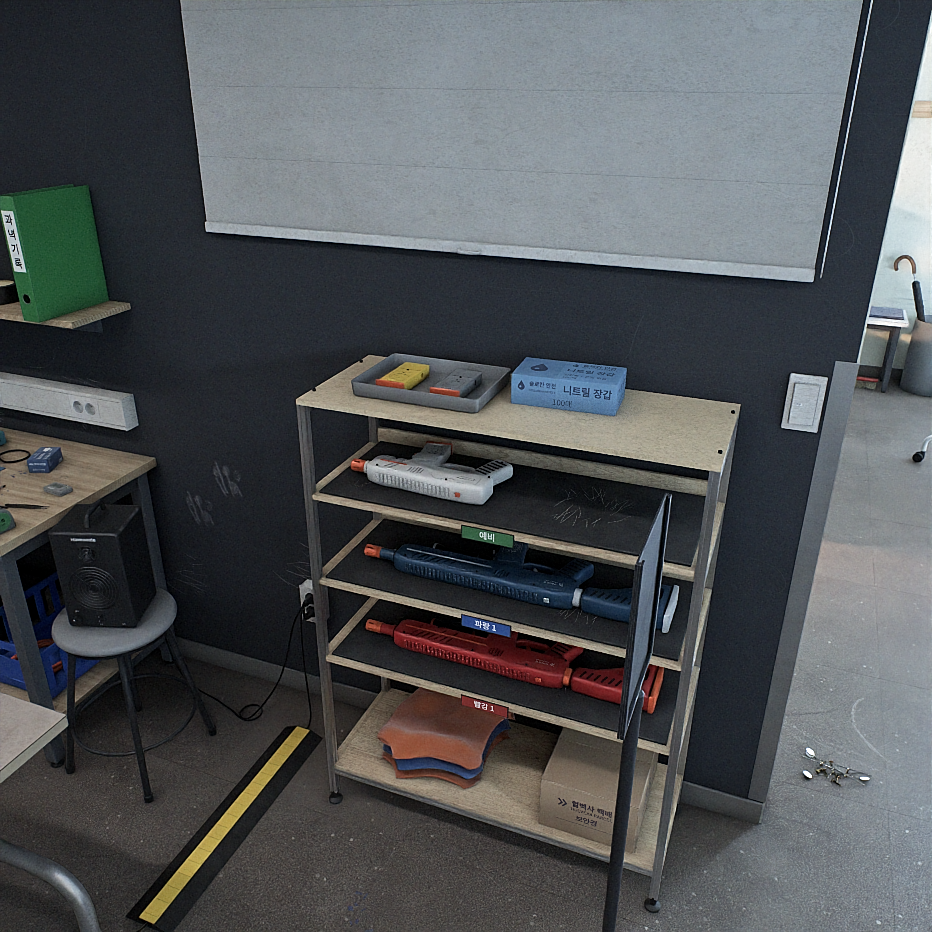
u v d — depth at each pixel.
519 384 1.798
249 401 2.374
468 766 2.175
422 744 2.220
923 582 3.359
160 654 2.938
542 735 2.391
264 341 2.271
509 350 2.010
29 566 3.072
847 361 1.734
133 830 2.263
